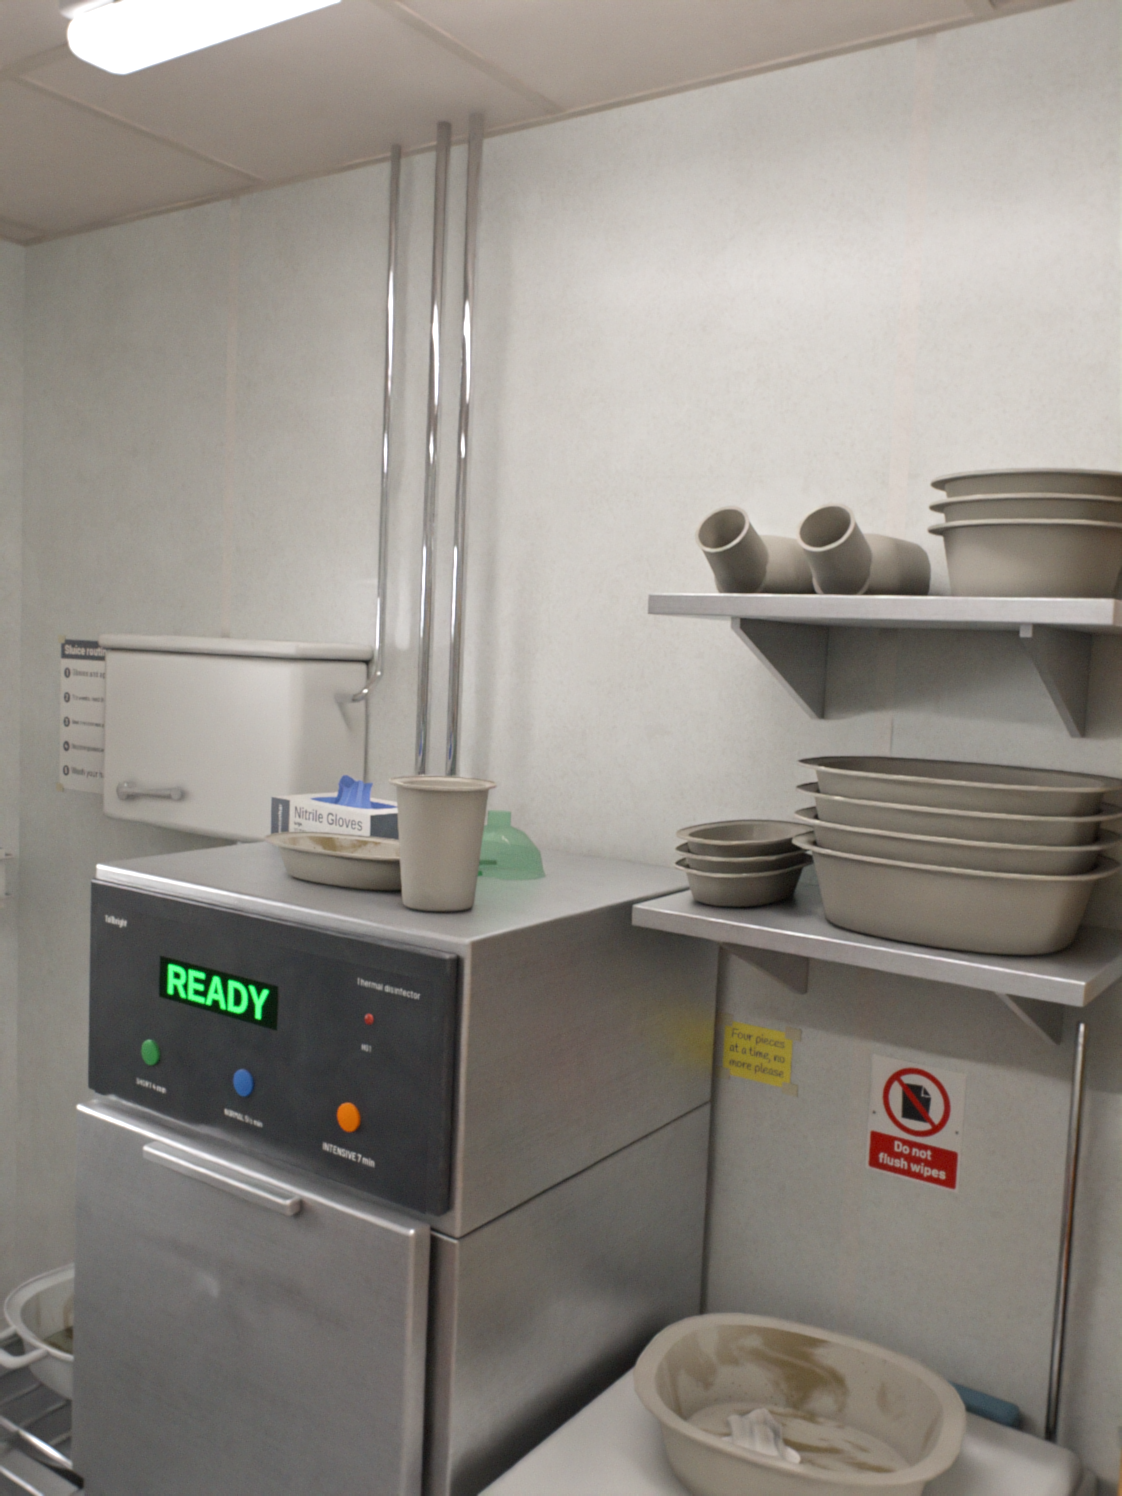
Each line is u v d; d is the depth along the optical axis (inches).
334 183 84.15
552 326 75.00
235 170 84.31
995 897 51.73
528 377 76.10
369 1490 53.31
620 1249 63.07
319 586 86.43
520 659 77.29
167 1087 61.15
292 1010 56.14
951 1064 63.52
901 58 62.84
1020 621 49.34
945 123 61.77
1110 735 58.73
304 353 86.32
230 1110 58.69
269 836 64.18
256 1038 57.51
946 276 62.05
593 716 74.52
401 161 80.89
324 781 81.25
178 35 58.20
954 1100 63.42
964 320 61.65
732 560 58.34
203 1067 59.62
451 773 76.71
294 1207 54.56
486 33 64.27
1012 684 61.10
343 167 82.84
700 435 69.87
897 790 53.31
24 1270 109.27
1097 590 52.49
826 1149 67.45
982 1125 62.78
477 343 78.12
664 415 71.07
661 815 72.24
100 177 87.18
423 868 55.83
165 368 94.30
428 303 80.14
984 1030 62.53
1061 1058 60.55
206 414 92.01
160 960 61.02
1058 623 48.58
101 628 99.78
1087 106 58.17
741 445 68.52
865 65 63.86
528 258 75.75
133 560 97.26
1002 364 60.74
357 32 64.70
